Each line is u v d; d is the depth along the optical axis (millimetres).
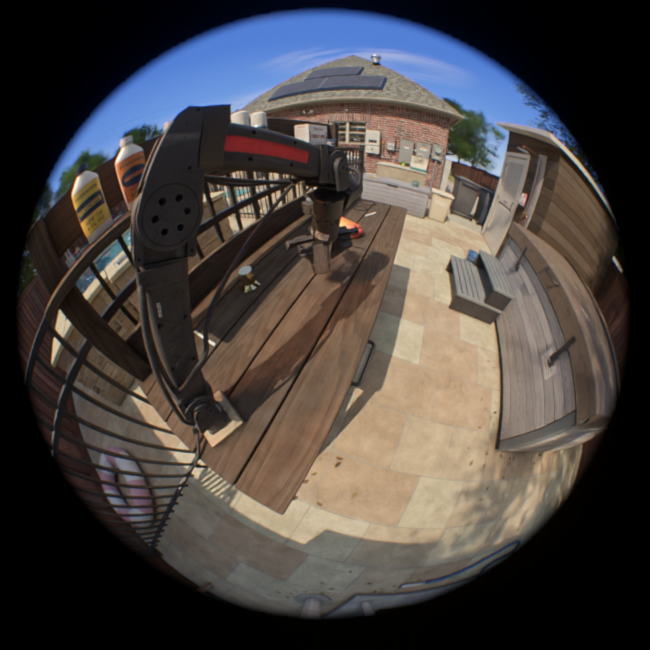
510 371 1005
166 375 146
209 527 488
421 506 637
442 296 1772
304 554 447
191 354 183
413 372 1275
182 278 141
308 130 530
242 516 618
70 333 440
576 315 363
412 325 1547
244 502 694
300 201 872
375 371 1299
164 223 93
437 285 1880
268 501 216
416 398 1147
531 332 859
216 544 387
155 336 136
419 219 3115
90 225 117
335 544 511
